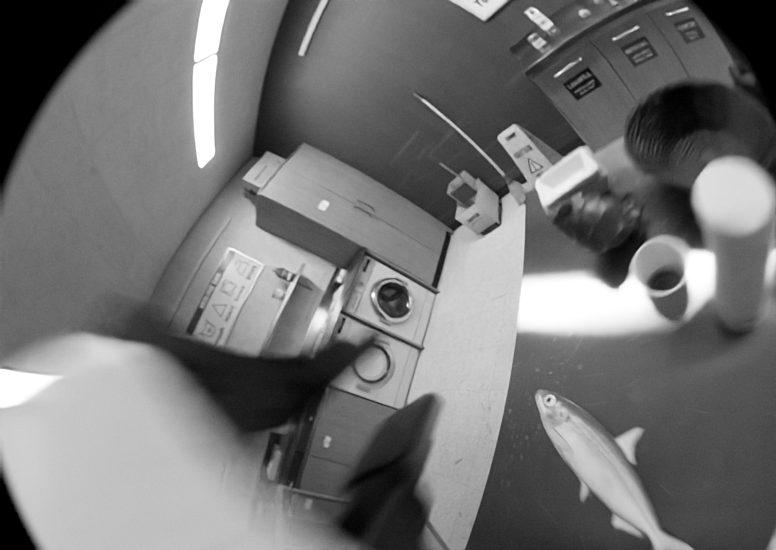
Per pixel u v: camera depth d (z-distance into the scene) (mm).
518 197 2000
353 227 2393
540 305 356
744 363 94
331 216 2293
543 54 735
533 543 204
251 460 2062
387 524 51
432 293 2761
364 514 64
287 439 1799
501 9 741
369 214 2510
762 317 81
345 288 2203
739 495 54
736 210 55
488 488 295
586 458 186
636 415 183
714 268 103
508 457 295
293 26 989
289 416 64
